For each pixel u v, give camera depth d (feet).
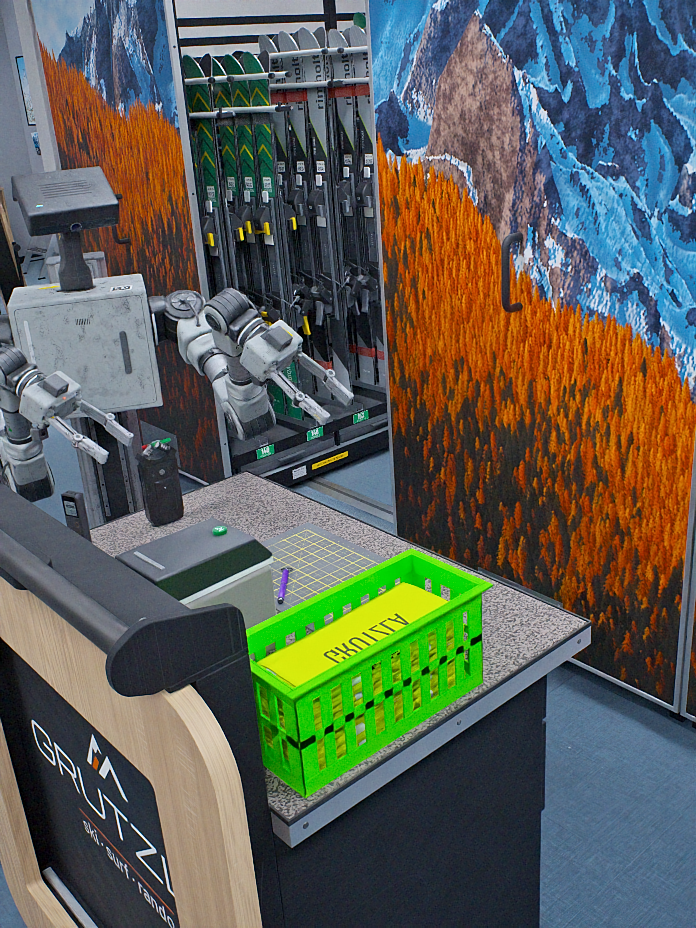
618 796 7.378
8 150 30.725
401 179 8.250
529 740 4.585
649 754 7.790
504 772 4.508
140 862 4.570
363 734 3.694
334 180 12.574
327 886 3.835
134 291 6.725
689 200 6.308
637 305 6.853
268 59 11.585
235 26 14.465
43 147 13.300
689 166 6.236
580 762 7.759
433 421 8.895
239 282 13.220
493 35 7.079
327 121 12.275
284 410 13.492
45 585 3.356
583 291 7.170
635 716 8.242
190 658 3.060
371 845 3.960
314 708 3.476
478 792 4.402
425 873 4.283
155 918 4.666
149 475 5.572
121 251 12.506
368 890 4.028
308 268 13.330
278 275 12.472
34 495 6.527
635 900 6.471
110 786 4.561
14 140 30.769
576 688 8.660
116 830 4.710
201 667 3.100
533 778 4.703
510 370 7.971
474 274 7.947
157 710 3.133
